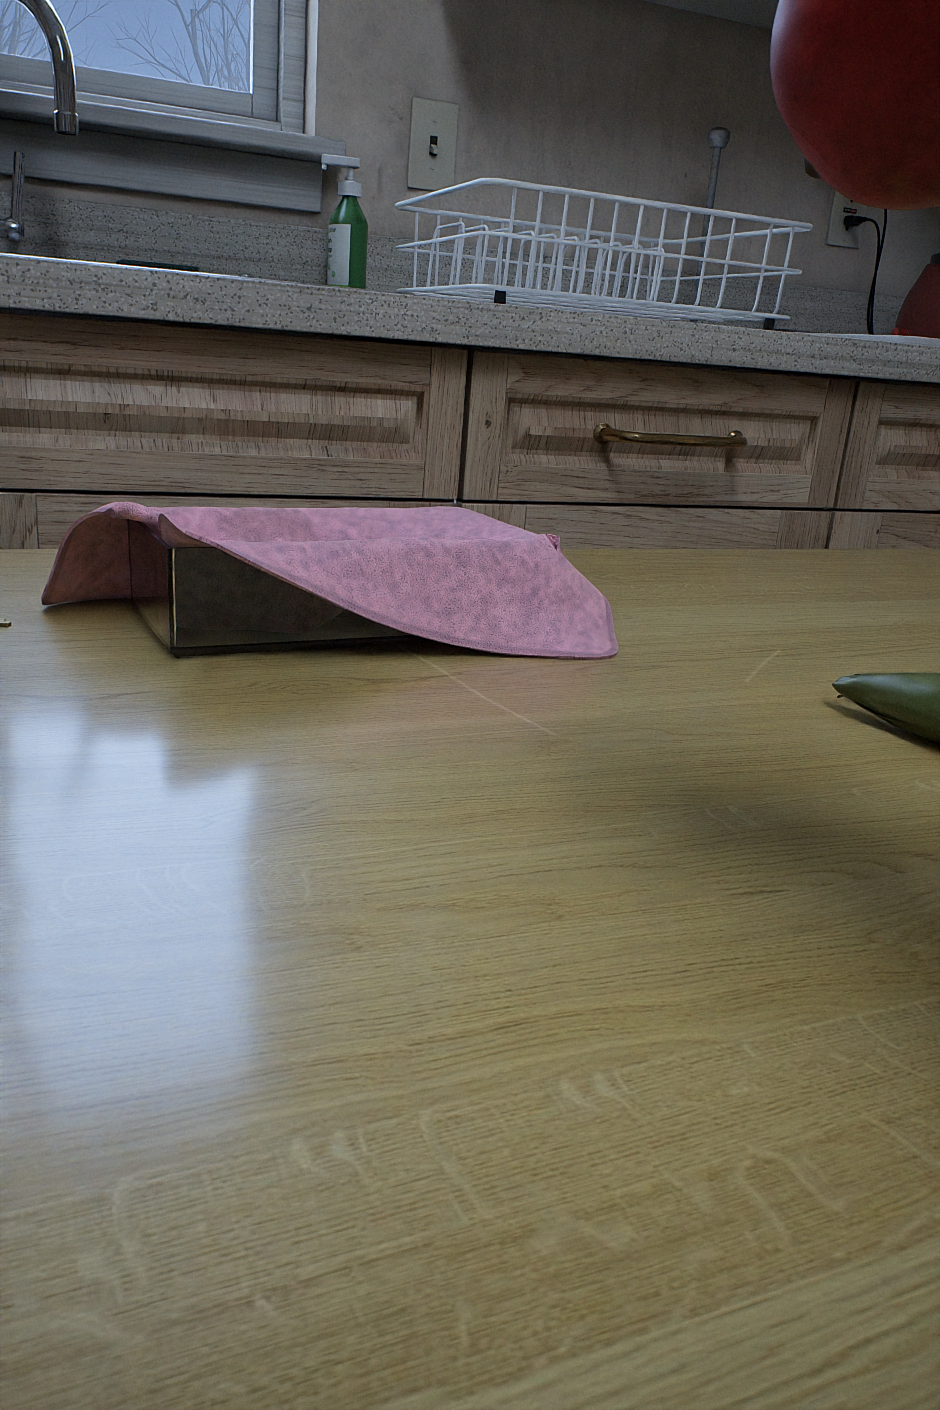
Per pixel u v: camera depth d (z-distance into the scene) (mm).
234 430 957
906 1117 227
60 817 333
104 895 290
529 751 419
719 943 290
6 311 919
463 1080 228
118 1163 198
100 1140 203
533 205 1592
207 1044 233
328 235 1413
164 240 1411
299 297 911
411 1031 243
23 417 890
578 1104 223
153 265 1322
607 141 1601
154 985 252
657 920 300
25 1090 215
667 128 1628
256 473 971
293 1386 159
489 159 1548
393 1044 238
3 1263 175
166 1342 164
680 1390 163
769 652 595
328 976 261
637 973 273
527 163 1569
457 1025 246
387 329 947
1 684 447
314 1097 219
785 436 1166
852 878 334
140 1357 161
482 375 1018
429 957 273
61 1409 153
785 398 1148
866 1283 185
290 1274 178
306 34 1467
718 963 281
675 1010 259
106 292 856
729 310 1231
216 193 1422
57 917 277
